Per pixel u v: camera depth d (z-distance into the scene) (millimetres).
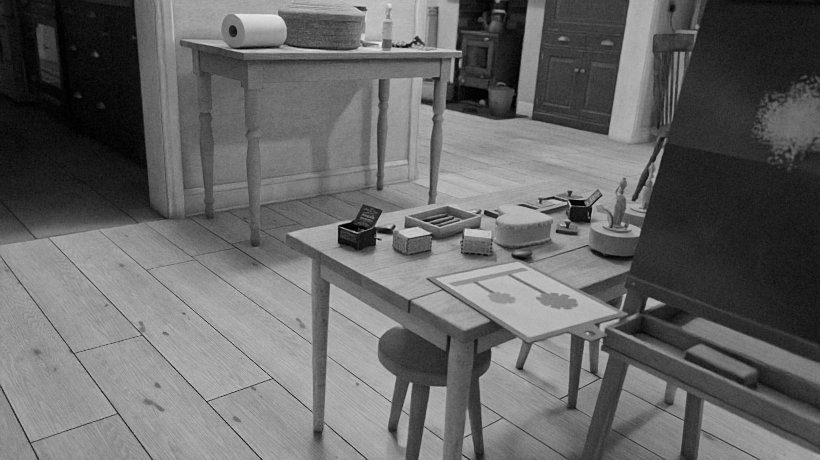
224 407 1714
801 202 1021
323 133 3481
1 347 1936
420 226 1446
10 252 2596
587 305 1201
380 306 1329
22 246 2659
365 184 3735
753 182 1070
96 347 1963
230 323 2143
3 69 5551
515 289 1250
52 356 1903
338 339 2082
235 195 3234
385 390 1827
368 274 1288
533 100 6424
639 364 1103
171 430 1616
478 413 1547
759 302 1062
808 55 1017
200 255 2671
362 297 1372
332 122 3498
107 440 1570
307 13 2718
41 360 1881
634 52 5257
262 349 1999
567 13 5838
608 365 1261
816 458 1659
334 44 2786
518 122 6129
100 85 4055
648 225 1197
